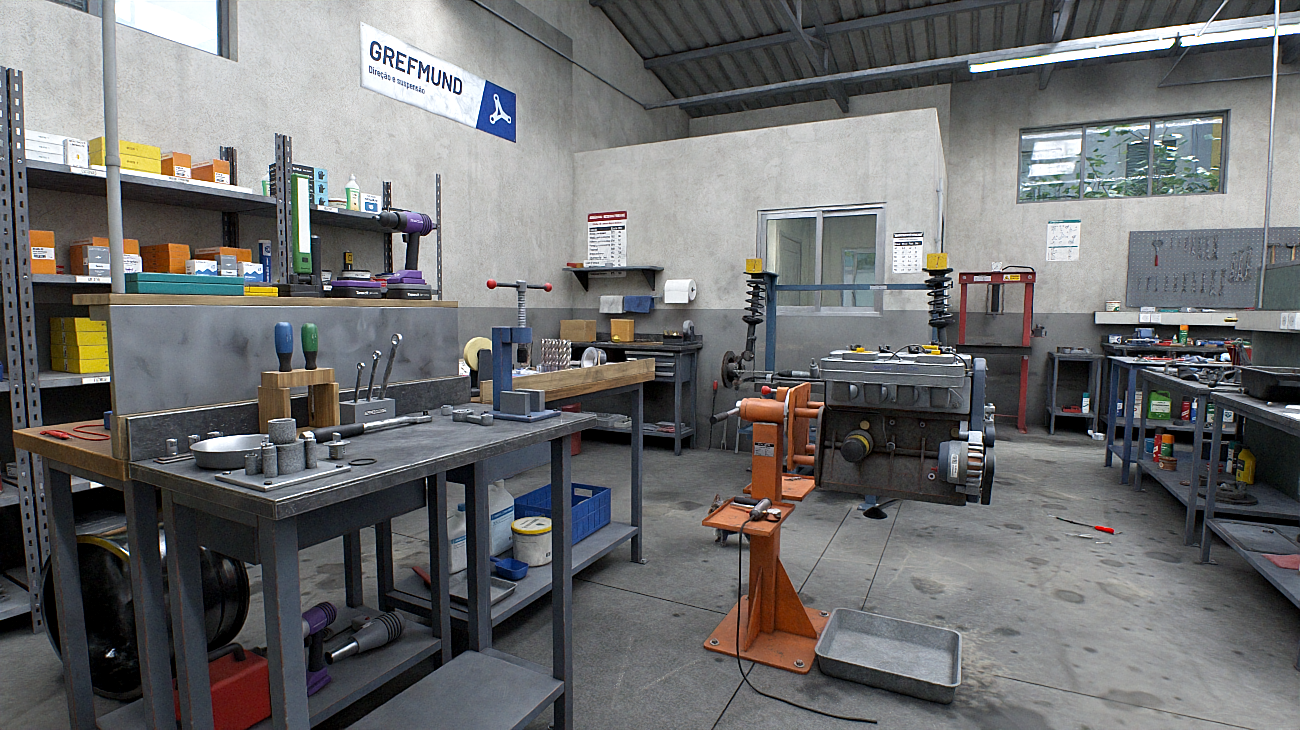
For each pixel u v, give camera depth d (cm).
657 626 232.4
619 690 192.2
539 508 264.2
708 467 473.7
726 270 523.3
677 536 327.1
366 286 160.7
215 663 145.9
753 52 669.1
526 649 215.4
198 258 293.8
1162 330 601.5
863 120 464.5
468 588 181.6
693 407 537.1
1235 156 564.4
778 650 213.6
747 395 522.7
